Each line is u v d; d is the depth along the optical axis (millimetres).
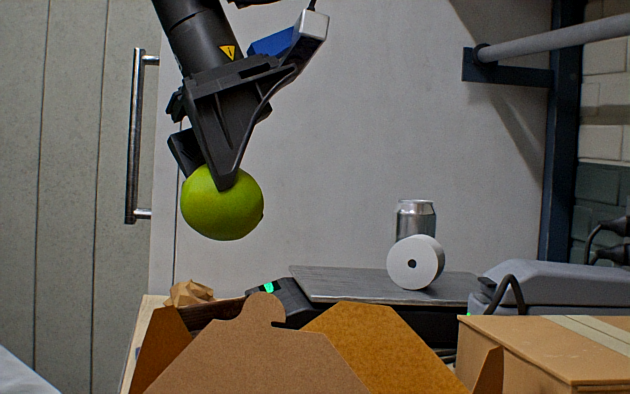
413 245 1462
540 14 1804
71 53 2456
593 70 1700
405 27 1776
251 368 656
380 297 1385
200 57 921
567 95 1751
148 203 2499
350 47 1767
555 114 1751
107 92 2472
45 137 2460
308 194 1772
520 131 1811
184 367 674
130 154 2041
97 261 2492
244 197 890
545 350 764
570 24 1745
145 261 2506
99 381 2508
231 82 884
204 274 1759
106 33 2466
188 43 924
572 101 1753
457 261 1810
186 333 802
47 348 2488
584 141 1732
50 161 2465
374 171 1784
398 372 810
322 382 639
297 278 1534
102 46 2464
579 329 856
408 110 1785
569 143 1756
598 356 746
